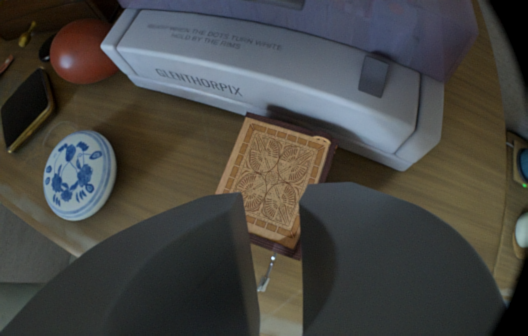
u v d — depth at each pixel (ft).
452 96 0.536
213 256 0.219
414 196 0.518
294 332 0.515
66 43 0.652
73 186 0.644
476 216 0.453
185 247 0.193
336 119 0.469
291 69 0.447
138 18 0.576
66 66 0.681
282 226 0.462
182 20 0.538
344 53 0.430
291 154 0.490
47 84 0.853
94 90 0.821
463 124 0.512
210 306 0.218
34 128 0.818
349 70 0.420
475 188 0.469
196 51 0.505
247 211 0.485
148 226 0.216
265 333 0.530
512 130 1.309
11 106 0.873
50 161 0.693
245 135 0.521
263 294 0.555
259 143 0.511
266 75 0.456
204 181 0.653
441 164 0.513
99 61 0.680
